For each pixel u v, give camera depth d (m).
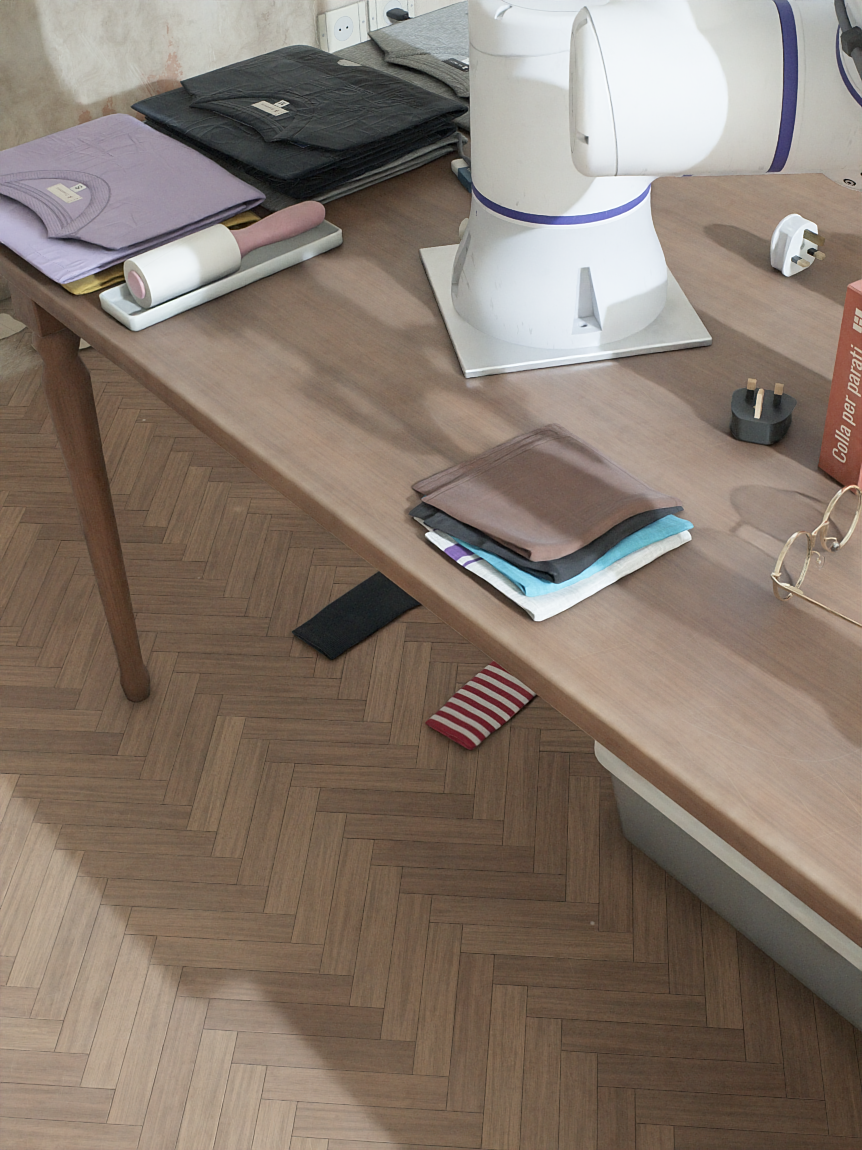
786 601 1.087
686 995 1.705
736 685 1.025
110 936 1.792
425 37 1.865
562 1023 1.683
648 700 1.017
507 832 1.891
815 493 1.180
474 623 1.085
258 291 1.444
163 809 1.938
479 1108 1.608
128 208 1.511
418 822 1.908
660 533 1.126
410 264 1.474
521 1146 1.574
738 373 1.311
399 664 2.125
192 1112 1.616
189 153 1.607
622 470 1.200
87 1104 1.628
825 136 0.890
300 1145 1.584
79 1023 1.704
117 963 1.763
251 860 1.871
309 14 3.067
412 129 1.609
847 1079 1.620
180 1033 1.690
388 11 3.177
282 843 1.890
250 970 1.750
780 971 1.724
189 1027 1.695
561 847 1.870
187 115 1.664
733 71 0.872
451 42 1.850
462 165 1.606
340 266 1.475
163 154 1.603
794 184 1.573
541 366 1.324
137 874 1.860
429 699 2.071
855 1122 1.582
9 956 1.776
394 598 2.217
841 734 0.987
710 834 1.675
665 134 0.889
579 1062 1.646
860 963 1.552
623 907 1.799
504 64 1.207
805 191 1.561
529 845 1.874
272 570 2.289
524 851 1.867
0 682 2.125
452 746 2.004
